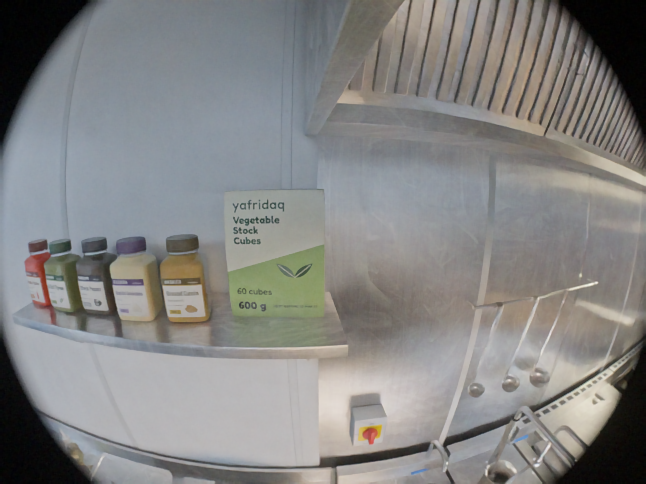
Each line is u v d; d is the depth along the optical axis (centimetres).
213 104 62.6
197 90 61.3
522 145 55.6
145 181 64.1
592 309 90.8
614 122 48.1
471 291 79.0
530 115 51.3
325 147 67.4
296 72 63.1
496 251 77.5
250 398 78.7
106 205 63.8
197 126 63.2
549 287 83.4
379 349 79.2
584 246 82.6
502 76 44.4
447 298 78.4
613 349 103.5
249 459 84.6
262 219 55.2
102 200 63.3
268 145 66.1
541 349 89.2
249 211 54.8
